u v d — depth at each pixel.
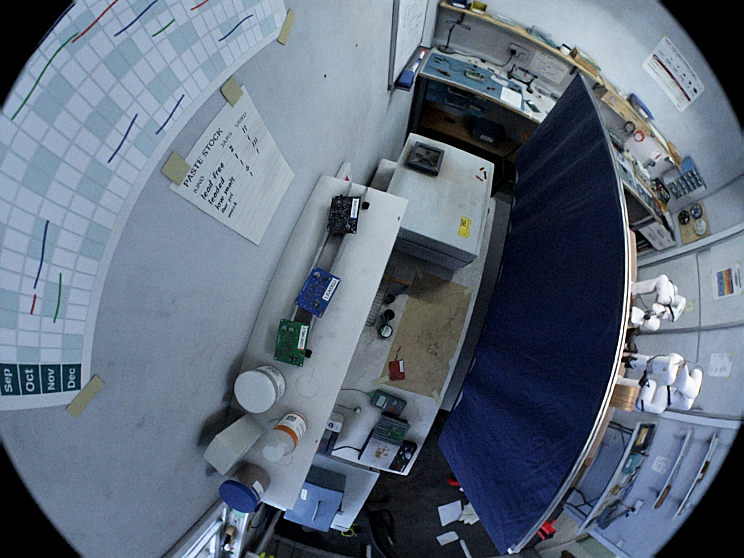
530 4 0.546
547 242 0.646
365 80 0.503
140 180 0.129
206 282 0.271
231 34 0.125
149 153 0.126
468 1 0.745
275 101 0.254
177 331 0.232
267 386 0.358
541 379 0.457
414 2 0.458
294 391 0.426
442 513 1.327
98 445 0.090
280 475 0.384
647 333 1.315
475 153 1.977
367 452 0.757
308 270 0.473
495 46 1.024
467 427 0.686
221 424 0.390
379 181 1.043
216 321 0.317
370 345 0.904
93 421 0.094
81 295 0.094
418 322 0.919
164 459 0.203
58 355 0.067
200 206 0.216
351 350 0.442
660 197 1.028
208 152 0.195
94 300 0.109
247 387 0.357
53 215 0.056
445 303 0.932
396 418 0.831
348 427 0.838
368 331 0.915
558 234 0.587
